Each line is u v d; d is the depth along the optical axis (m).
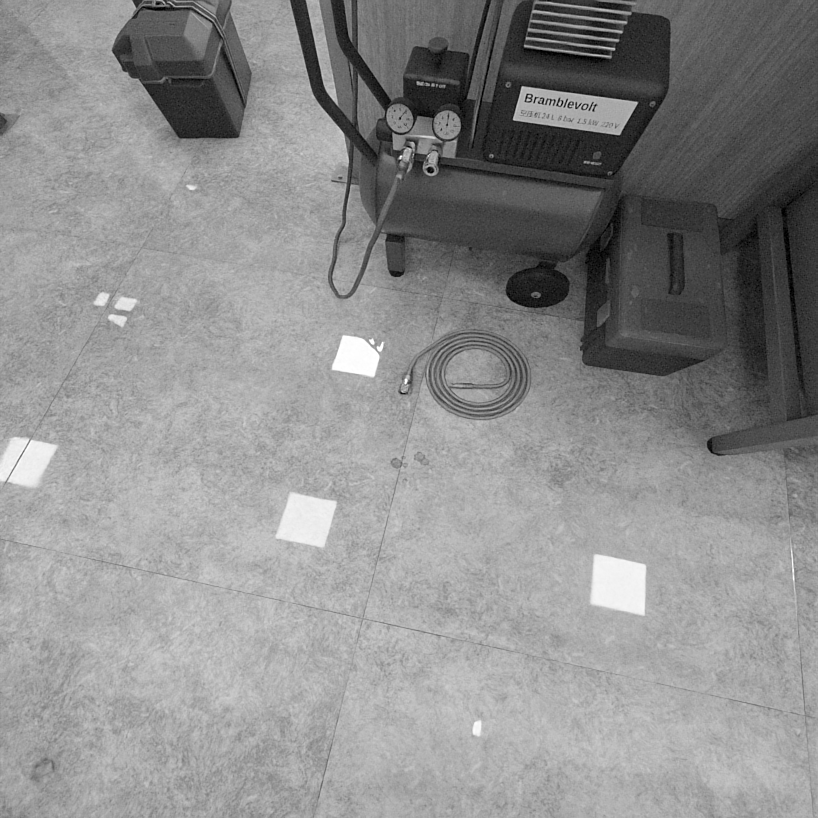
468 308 0.930
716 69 0.669
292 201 1.039
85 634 0.703
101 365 0.879
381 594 0.725
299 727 0.657
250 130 1.127
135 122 1.137
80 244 0.991
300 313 0.925
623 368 0.859
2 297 0.938
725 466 0.805
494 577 0.735
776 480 0.796
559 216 0.671
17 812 0.620
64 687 0.676
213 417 0.839
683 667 0.687
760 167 0.818
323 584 0.730
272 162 1.086
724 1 0.586
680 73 0.685
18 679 0.680
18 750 0.647
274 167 1.079
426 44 0.717
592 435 0.827
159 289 0.946
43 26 1.286
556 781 0.634
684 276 0.731
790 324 0.721
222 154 1.095
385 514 0.773
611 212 0.688
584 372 0.875
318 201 1.039
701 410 0.846
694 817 0.619
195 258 0.977
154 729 0.656
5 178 1.065
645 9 0.612
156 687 0.676
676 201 0.812
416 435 0.826
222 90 1.010
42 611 0.715
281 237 0.999
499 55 0.711
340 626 0.707
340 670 0.685
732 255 0.982
